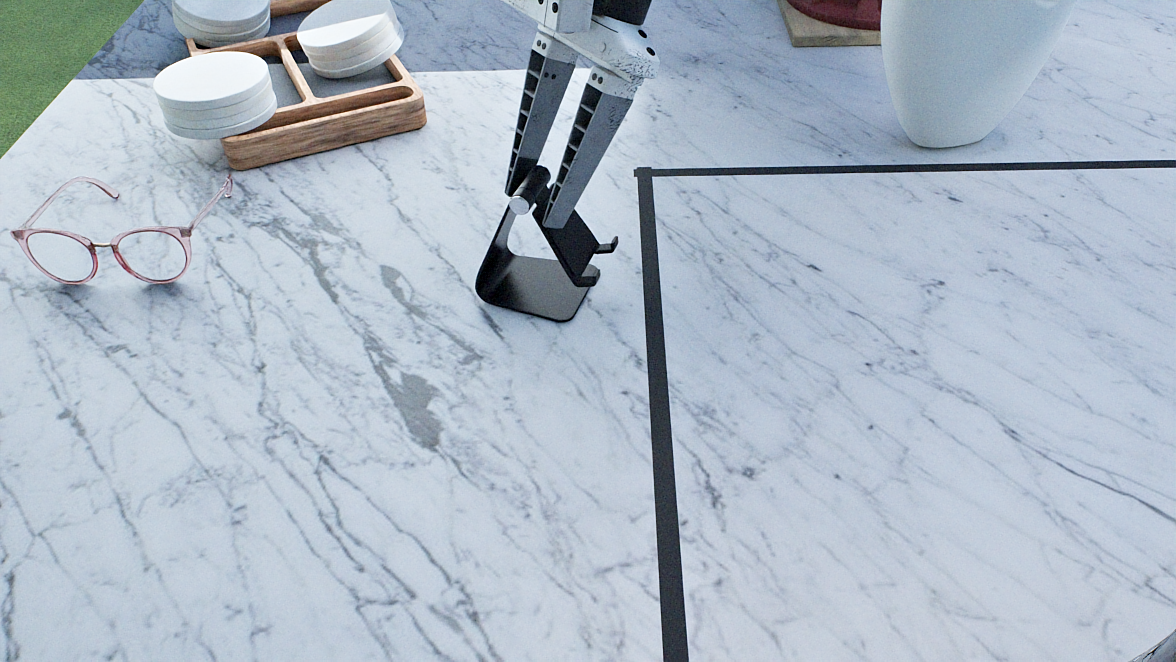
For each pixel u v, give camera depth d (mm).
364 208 858
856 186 858
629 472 616
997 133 920
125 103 1027
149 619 546
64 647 534
